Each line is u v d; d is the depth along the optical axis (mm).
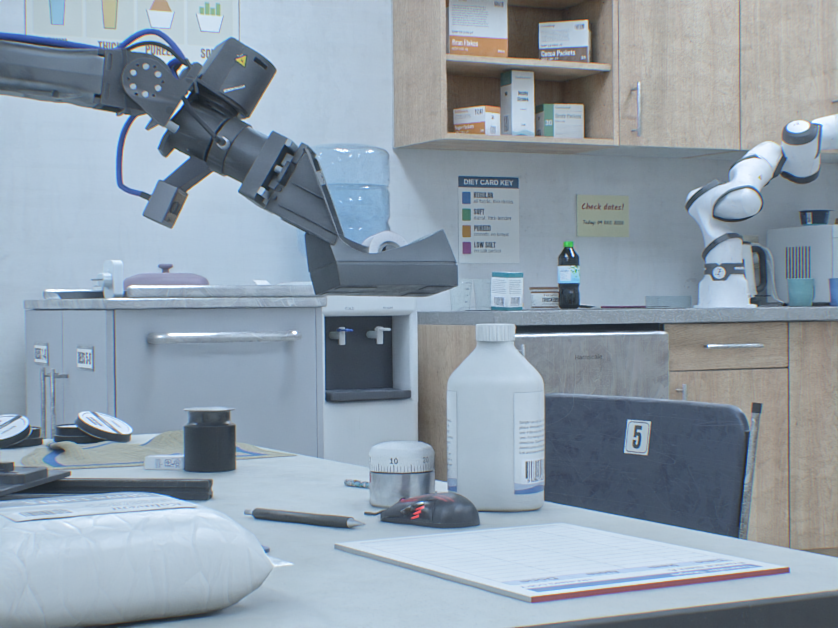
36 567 950
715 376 4827
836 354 5028
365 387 4699
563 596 1067
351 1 4919
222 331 3858
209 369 3845
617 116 4964
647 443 2365
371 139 4956
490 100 5099
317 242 1642
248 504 1585
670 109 5049
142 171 4642
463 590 1104
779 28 5229
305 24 4854
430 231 5050
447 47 4834
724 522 2186
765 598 1068
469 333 4573
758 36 5193
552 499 2506
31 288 4508
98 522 989
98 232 4588
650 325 4799
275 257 4825
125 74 1611
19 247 4492
